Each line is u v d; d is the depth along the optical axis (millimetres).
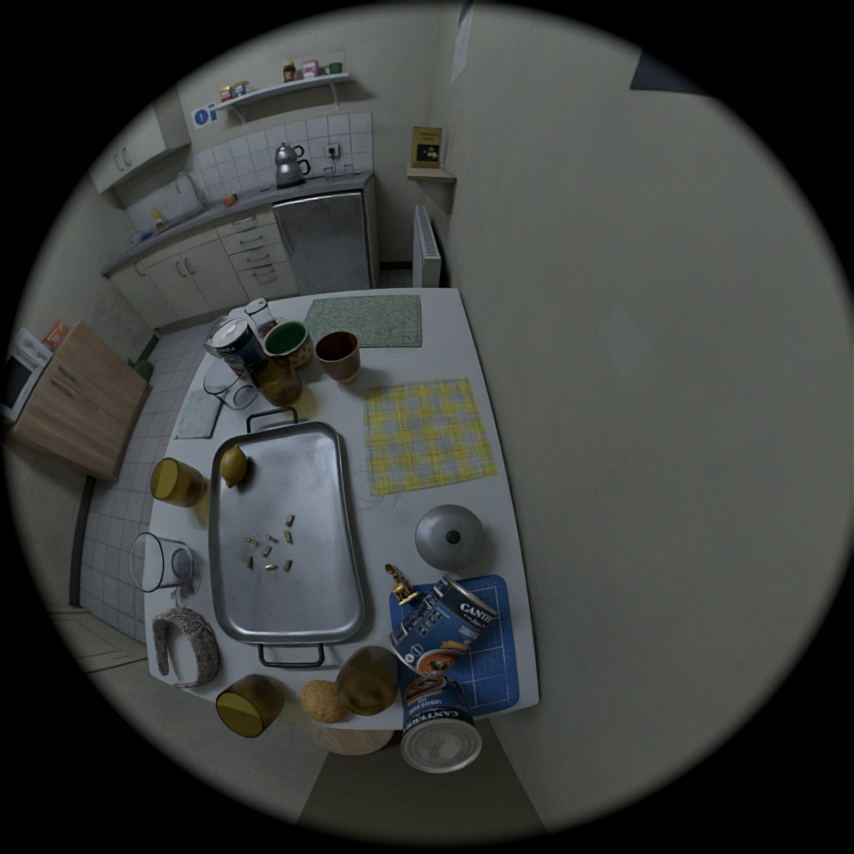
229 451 328
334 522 341
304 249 1219
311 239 1171
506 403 423
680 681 69
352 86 607
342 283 1511
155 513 290
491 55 152
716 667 51
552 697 210
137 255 770
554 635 244
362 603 280
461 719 148
